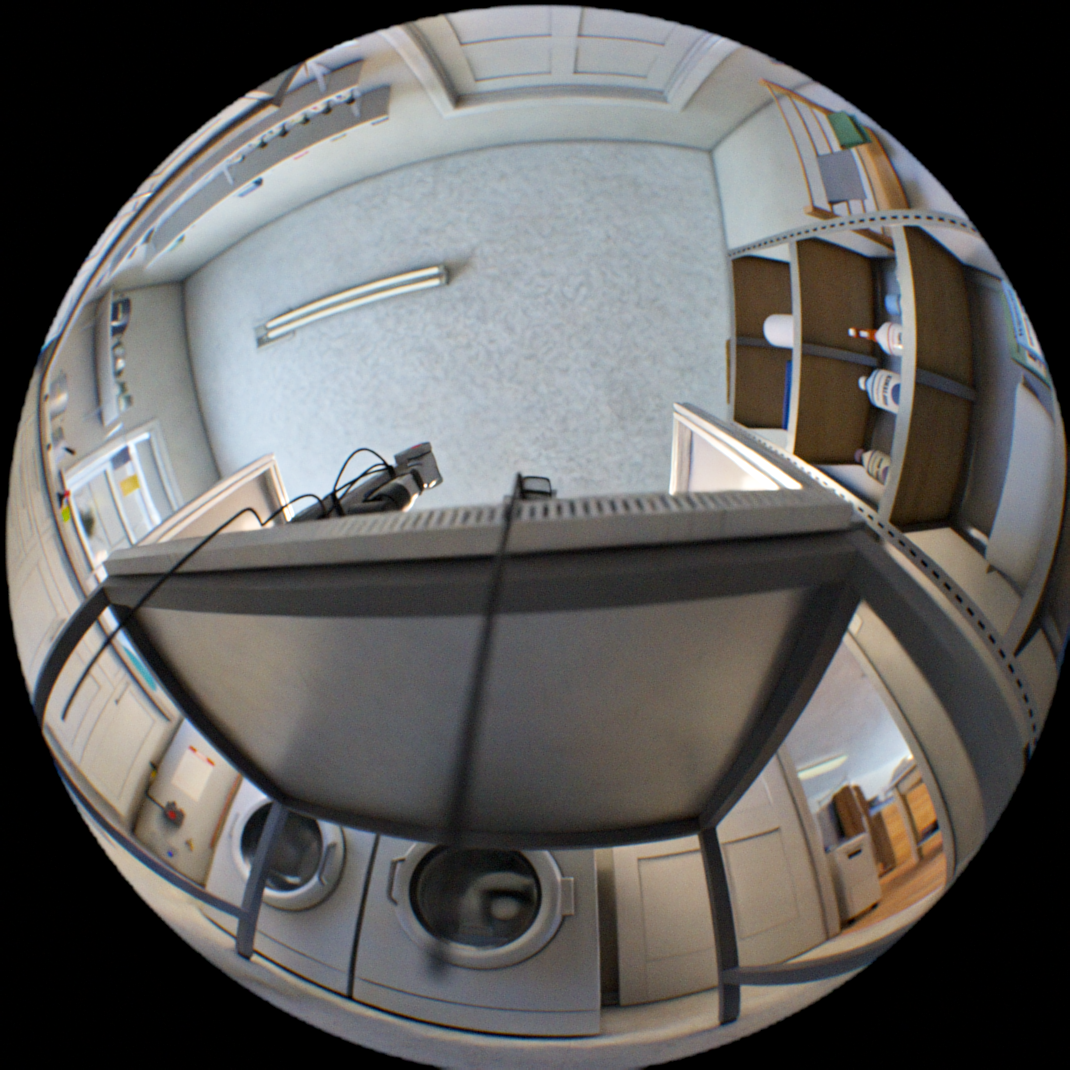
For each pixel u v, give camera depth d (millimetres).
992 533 293
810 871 961
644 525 332
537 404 2076
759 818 1306
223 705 578
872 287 668
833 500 323
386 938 596
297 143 620
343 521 376
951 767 445
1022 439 187
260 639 452
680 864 1209
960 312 332
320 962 448
